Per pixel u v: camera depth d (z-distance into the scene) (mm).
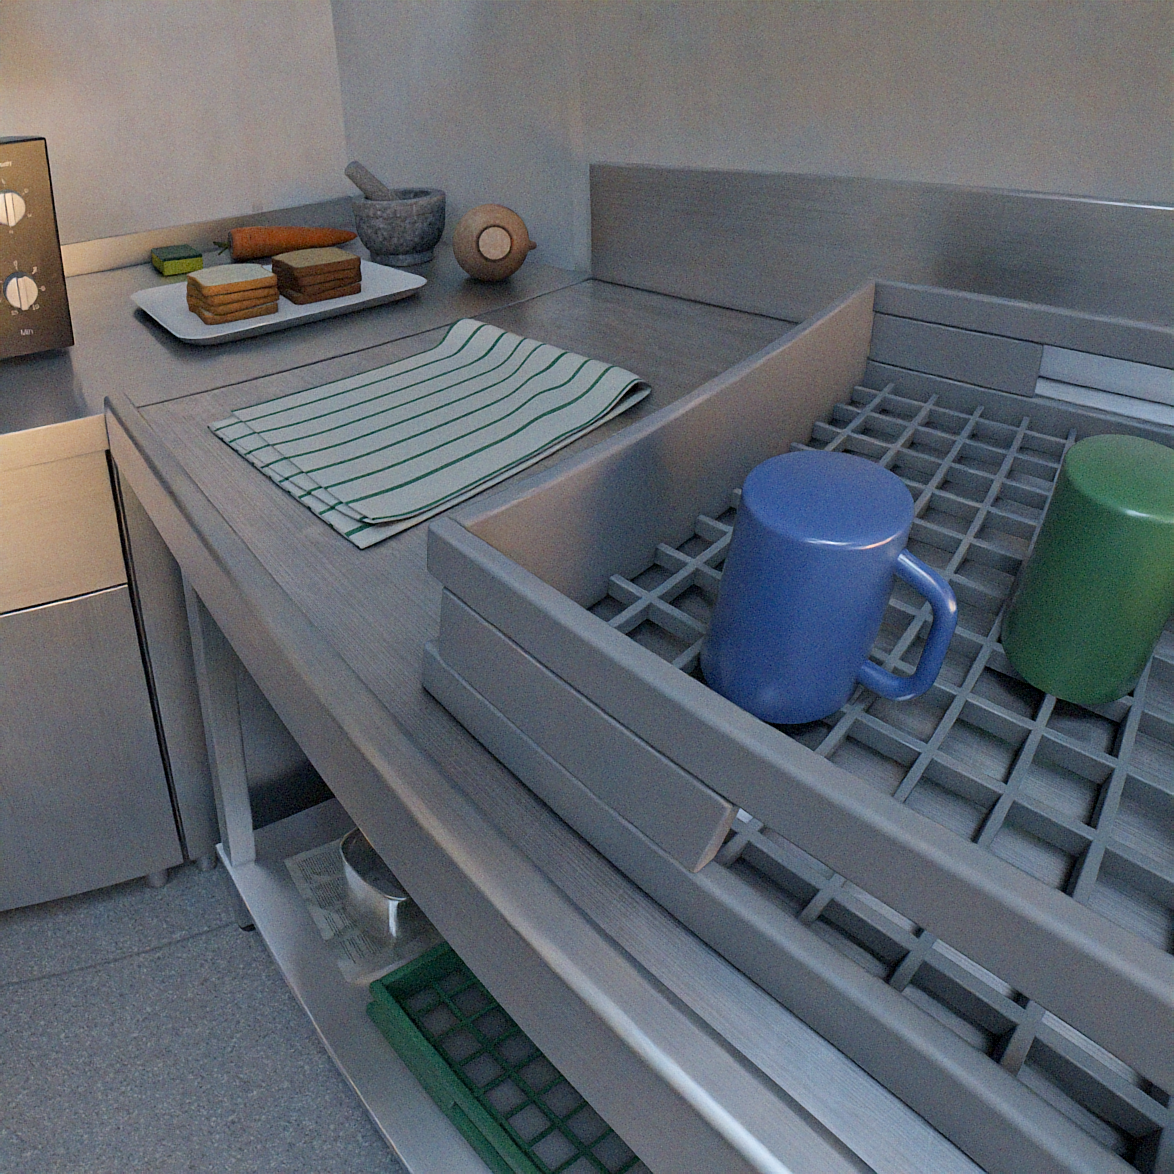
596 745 181
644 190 780
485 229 903
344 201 1475
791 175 589
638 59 789
